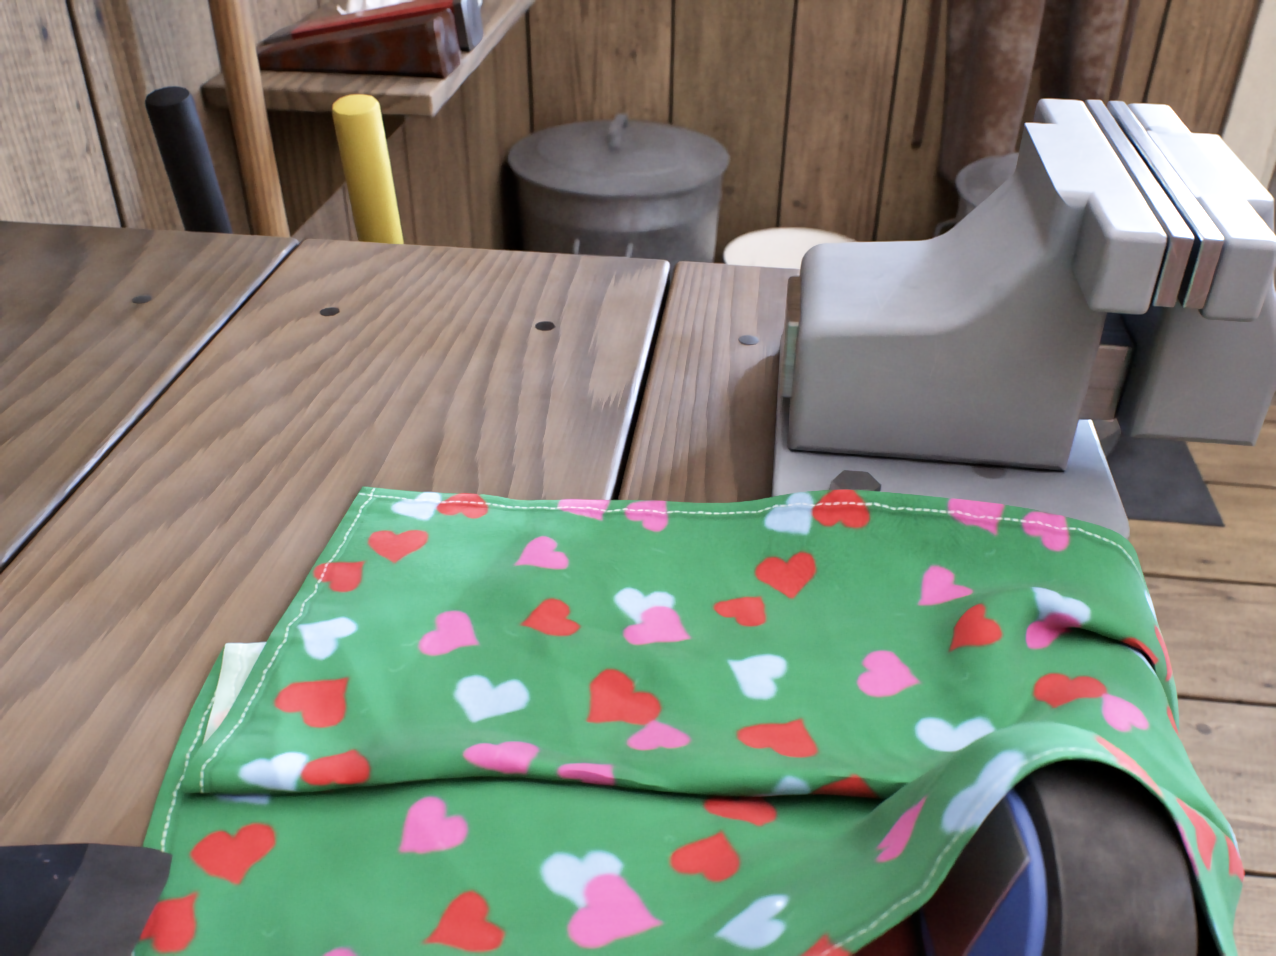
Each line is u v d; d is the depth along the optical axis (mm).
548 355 549
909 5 2069
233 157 1048
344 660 373
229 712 354
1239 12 2003
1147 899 235
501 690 362
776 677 368
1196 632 1698
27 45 748
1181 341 409
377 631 384
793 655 376
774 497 430
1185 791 327
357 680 366
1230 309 366
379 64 993
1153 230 359
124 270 623
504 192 2109
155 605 400
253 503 449
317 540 431
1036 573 404
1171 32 2037
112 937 277
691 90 2204
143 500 450
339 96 965
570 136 2059
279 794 331
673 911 288
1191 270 362
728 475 468
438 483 462
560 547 423
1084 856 236
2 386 521
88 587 407
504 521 439
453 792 323
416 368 538
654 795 326
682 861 303
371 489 456
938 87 2142
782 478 441
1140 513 1932
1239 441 429
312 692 362
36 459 473
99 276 617
